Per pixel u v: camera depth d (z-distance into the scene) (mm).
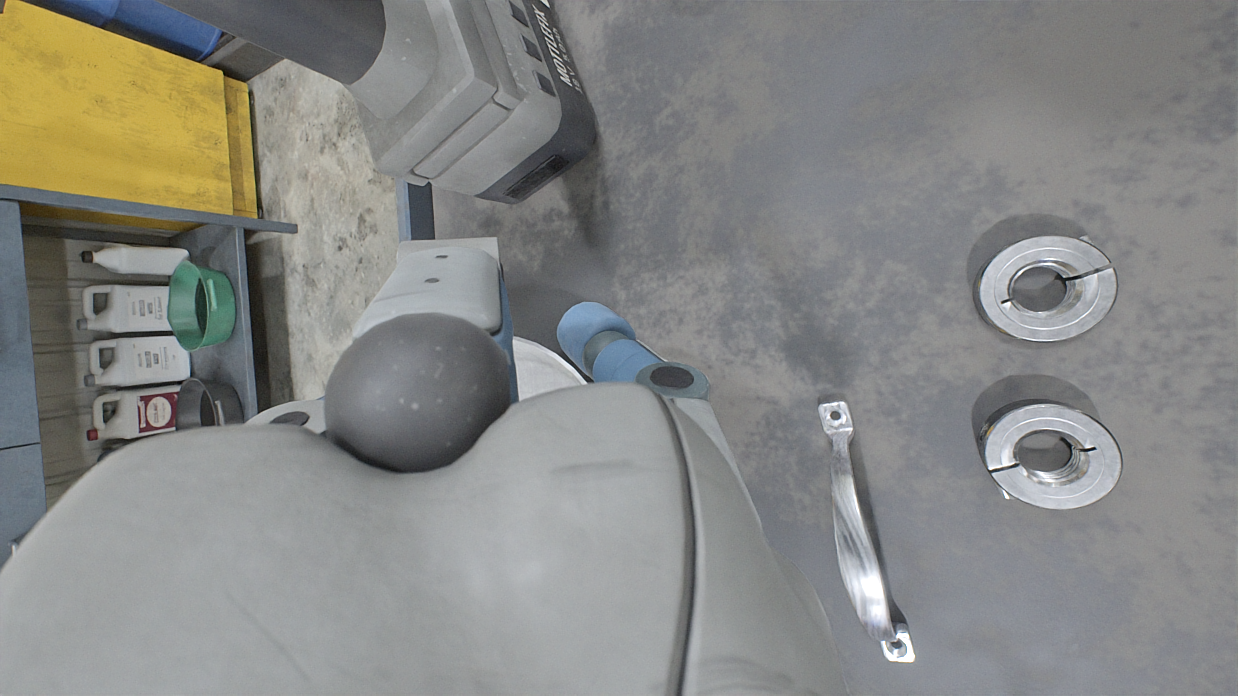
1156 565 167
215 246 1881
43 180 1517
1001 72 181
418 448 52
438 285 73
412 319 58
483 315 67
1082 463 167
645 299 259
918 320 198
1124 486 170
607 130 265
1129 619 171
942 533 198
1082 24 169
